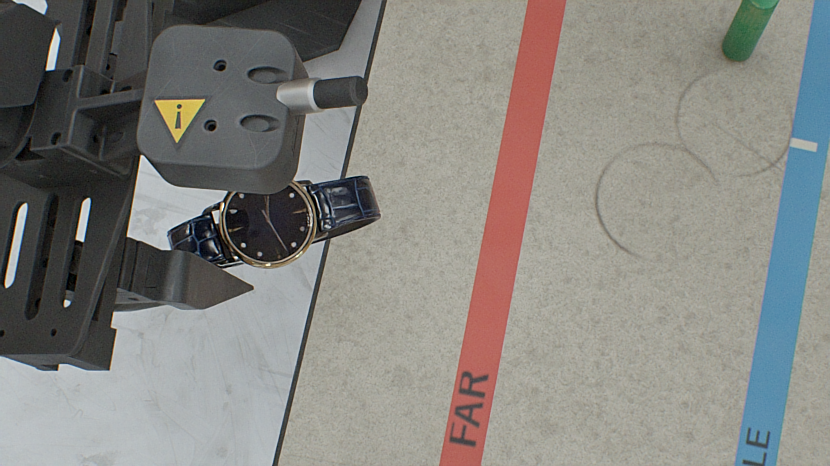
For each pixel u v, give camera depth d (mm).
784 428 846
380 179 876
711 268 869
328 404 841
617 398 847
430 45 899
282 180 566
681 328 859
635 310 861
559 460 837
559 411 844
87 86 587
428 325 855
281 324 975
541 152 884
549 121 889
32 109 594
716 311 862
